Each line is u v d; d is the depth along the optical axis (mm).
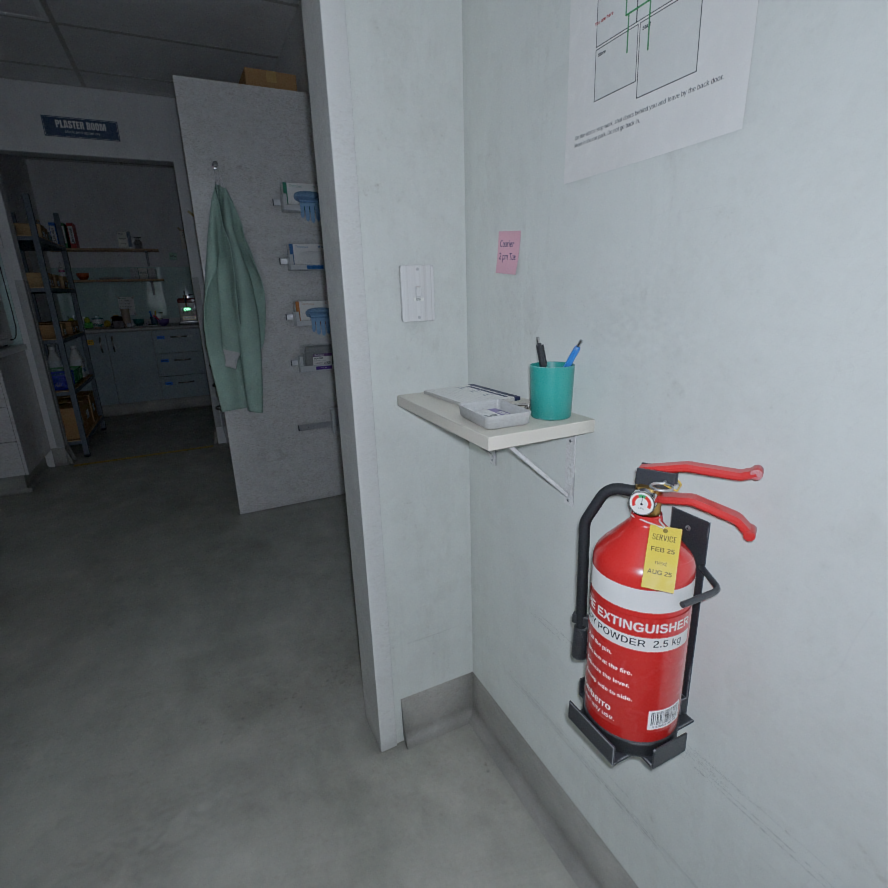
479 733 1384
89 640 1813
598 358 795
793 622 578
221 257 2447
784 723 606
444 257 1094
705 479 654
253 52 2910
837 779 560
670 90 615
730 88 551
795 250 518
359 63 933
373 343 1071
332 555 2351
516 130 893
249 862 1087
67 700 1544
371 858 1088
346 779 1266
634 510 614
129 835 1149
